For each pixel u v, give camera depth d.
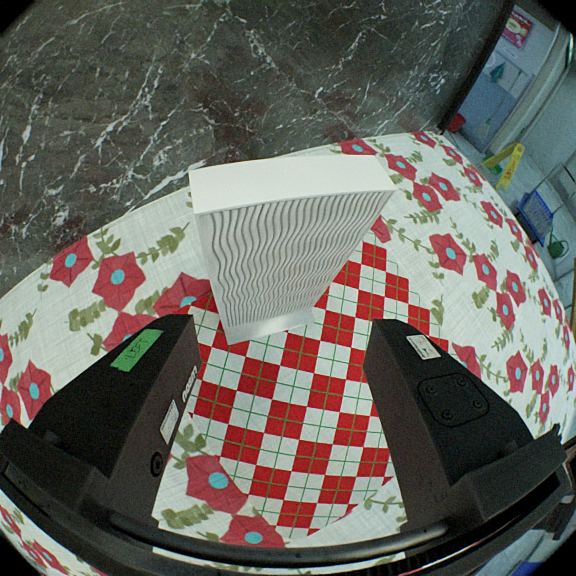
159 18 0.110
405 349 0.080
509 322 0.333
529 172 2.775
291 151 0.389
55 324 0.228
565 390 0.297
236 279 0.160
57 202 0.206
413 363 0.073
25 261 0.220
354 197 0.117
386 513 0.199
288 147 0.377
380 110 0.390
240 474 0.205
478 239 0.395
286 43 0.202
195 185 0.099
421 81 0.346
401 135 0.491
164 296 0.269
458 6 0.149
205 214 0.097
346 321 0.287
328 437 0.233
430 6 0.162
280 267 0.166
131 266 0.276
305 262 0.170
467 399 0.056
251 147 0.337
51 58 0.072
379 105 0.376
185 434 0.215
